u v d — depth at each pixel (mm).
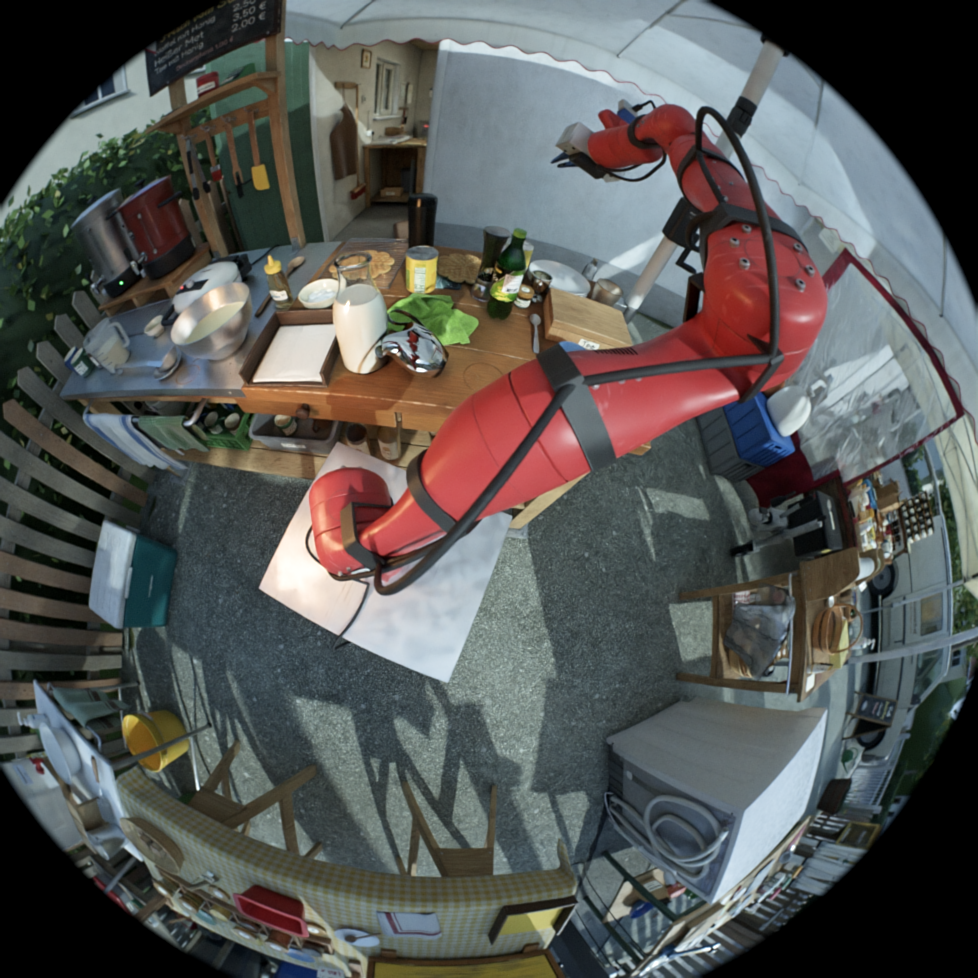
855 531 823
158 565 943
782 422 1178
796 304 78
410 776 929
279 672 1020
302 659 1063
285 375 517
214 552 1148
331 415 652
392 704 1054
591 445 174
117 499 888
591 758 1026
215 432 1003
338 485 290
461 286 694
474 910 233
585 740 1064
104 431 534
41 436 367
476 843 795
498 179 1445
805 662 513
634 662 1230
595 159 269
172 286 558
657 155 196
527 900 253
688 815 442
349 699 1033
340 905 195
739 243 93
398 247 715
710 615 1361
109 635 716
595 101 724
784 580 747
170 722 711
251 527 1226
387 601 558
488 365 597
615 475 1592
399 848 741
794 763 299
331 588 550
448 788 923
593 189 1384
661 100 537
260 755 836
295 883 207
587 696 1151
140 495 1051
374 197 2522
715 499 1662
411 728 1023
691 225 126
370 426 1160
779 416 1192
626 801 782
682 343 178
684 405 174
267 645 1053
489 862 439
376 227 2346
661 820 523
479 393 209
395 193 2507
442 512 222
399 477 653
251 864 205
